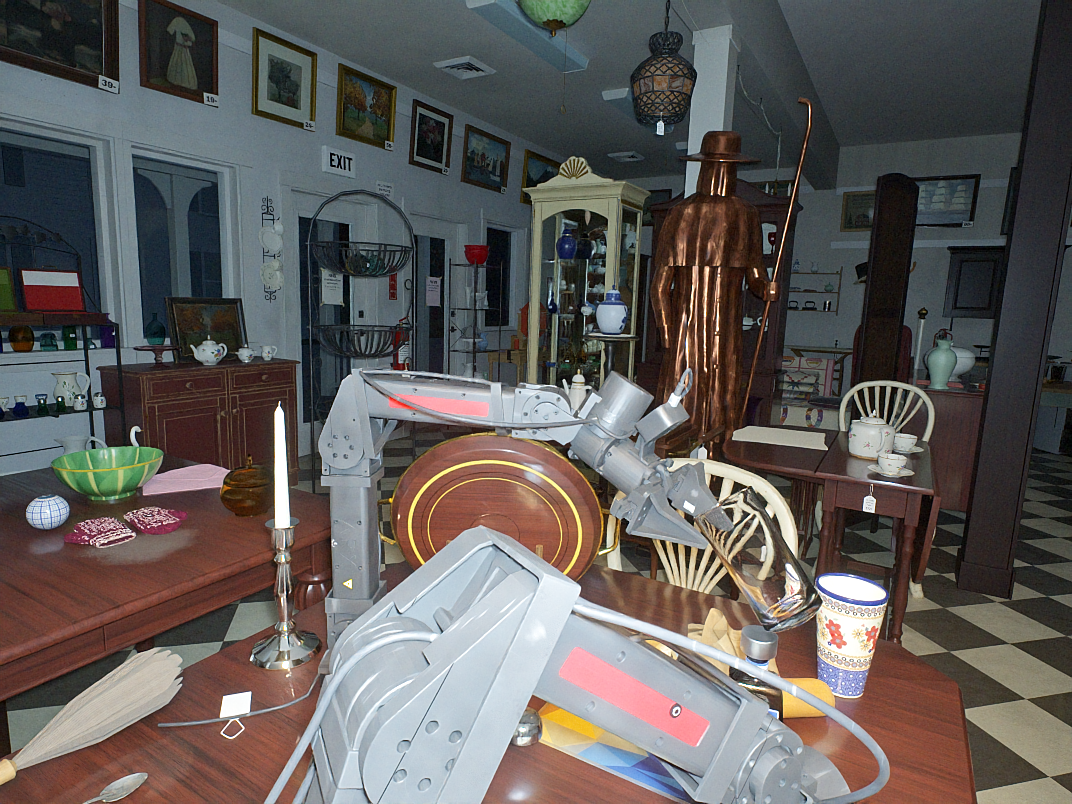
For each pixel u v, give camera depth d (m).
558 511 1.018
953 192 7.241
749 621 1.122
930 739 0.828
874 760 0.785
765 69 4.051
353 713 0.281
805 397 5.613
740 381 3.206
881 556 3.423
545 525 1.032
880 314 3.438
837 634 0.894
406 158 5.566
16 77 3.154
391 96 5.249
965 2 4.073
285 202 4.540
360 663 0.301
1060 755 1.915
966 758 0.795
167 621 1.267
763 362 4.794
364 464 0.783
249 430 3.966
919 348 4.763
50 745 0.716
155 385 3.430
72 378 3.305
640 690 0.348
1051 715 2.106
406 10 4.009
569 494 1.002
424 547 1.067
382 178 5.347
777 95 4.474
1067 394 4.966
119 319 3.716
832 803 0.386
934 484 2.216
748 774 0.393
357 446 0.765
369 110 5.097
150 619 1.236
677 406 0.709
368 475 0.785
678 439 2.709
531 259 4.013
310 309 2.770
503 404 0.762
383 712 0.268
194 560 1.296
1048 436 6.172
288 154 4.539
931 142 7.329
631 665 0.341
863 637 0.882
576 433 0.750
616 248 3.714
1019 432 2.866
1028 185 2.747
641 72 2.857
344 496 0.793
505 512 1.025
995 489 2.937
